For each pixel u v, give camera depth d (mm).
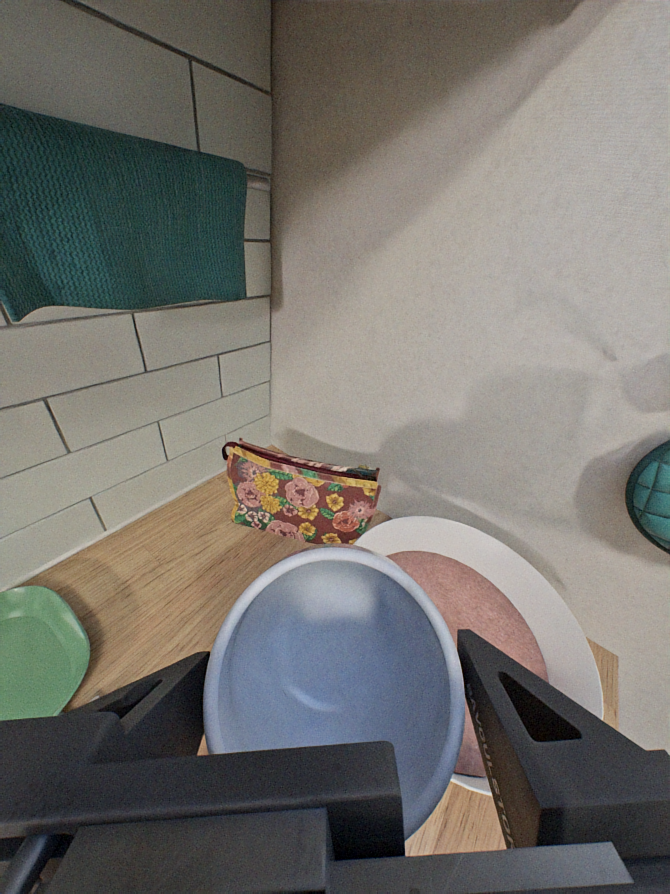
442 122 282
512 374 332
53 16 222
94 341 326
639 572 339
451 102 273
